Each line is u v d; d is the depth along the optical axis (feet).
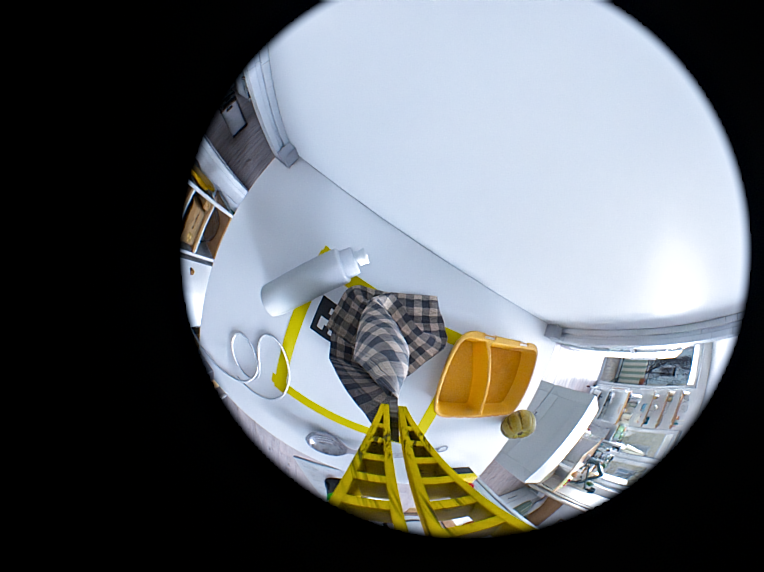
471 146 0.386
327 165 0.730
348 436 0.517
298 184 0.755
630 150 0.194
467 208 0.607
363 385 0.337
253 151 1.697
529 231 0.564
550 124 0.255
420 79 0.253
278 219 0.661
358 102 0.335
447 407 0.862
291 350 0.557
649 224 0.278
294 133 0.534
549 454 1.484
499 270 0.925
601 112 0.176
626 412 3.237
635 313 0.632
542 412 2.711
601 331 1.053
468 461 0.796
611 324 0.894
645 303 0.519
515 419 0.940
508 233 0.626
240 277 0.425
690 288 0.264
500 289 1.178
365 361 0.315
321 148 0.601
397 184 0.650
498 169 0.414
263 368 0.370
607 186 0.292
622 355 3.682
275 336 0.516
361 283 0.890
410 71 0.236
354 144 0.515
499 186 0.462
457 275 1.175
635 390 3.961
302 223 0.757
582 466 1.921
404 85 0.273
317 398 0.536
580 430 1.891
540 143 0.303
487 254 0.832
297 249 0.720
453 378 0.992
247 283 0.460
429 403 0.877
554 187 0.380
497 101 0.260
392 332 0.521
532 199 0.447
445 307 1.092
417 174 0.555
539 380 1.323
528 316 1.386
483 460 0.848
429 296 1.034
